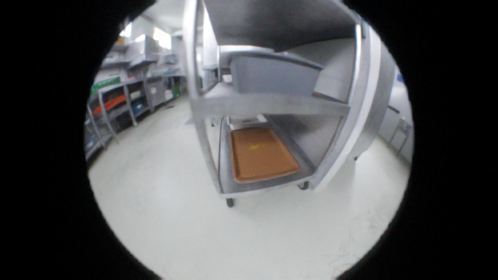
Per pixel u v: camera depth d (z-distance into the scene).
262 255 0.262
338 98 0.332
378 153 0.743
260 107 0.200
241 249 0.287
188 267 0.170
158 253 0.170
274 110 0.209
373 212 0.262
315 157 0.522
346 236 0.236
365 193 0.405
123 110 0.887
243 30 0.375
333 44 0.250
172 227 0.315
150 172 0.569
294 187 0.561
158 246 0.202
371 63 0.135
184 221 0.361
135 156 0.673
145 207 0.348
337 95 0.333
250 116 1.019
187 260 0.199
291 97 0.199
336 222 0.327
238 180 0.411
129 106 1.004
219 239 0.319
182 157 0.745
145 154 0.720
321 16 0.140
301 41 0.409
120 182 0.399
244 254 0.267
